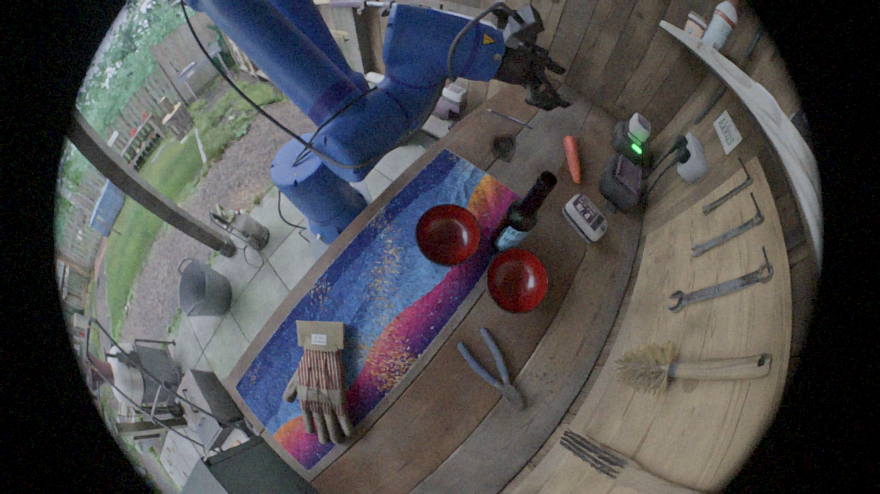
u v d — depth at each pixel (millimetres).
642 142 544
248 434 659
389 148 312
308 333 363
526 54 279
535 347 392
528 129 618
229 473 137
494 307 422
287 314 396
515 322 411
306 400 294
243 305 1146
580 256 467
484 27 244
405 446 308
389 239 469
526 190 529
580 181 551
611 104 691
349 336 389
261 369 342
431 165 546
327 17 1401
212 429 527
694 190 314
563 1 486
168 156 1719
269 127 1793
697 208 270
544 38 667
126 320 805
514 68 290
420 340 394
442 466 290
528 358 388
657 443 107
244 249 1182
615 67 563
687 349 164
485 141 587
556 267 456
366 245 463
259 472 198
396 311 414
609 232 494
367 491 252
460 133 595
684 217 308
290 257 1300
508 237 386
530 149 585
